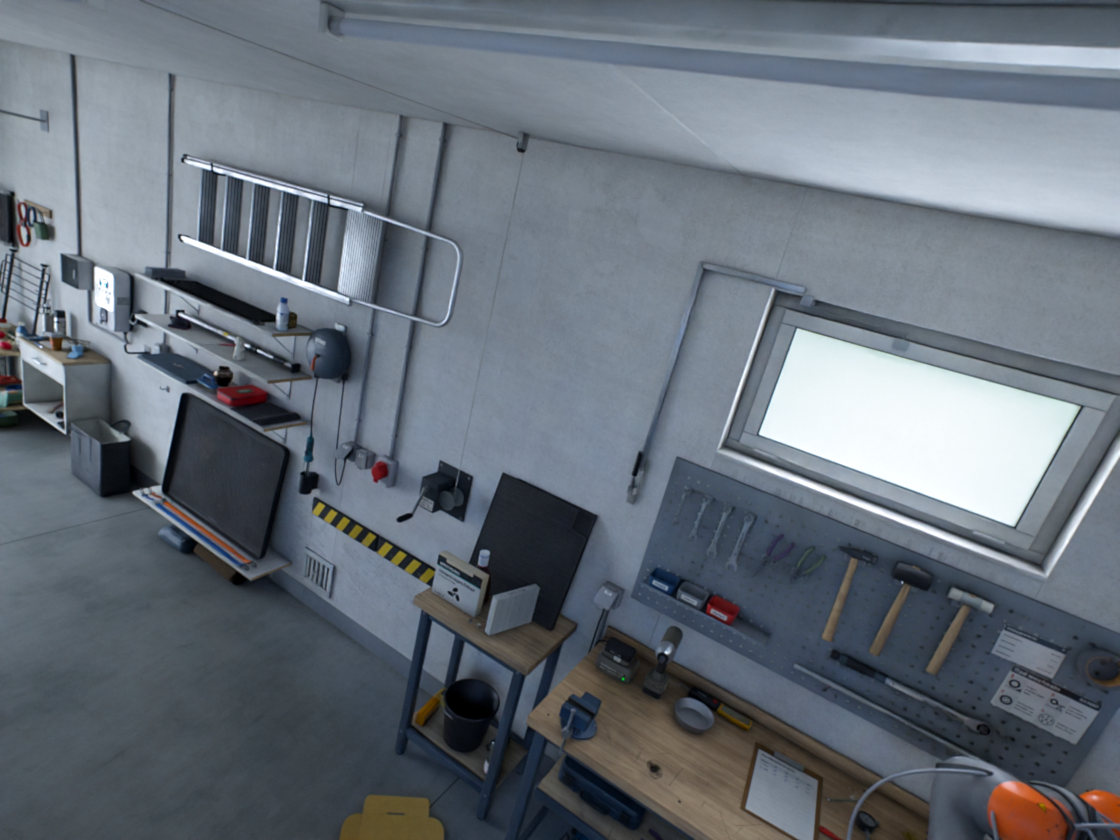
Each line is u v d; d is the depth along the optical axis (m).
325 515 3.292
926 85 0.638
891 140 1.134
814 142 1.292
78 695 2.674
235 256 3.193
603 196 2.214
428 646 3.082
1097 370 1.674
